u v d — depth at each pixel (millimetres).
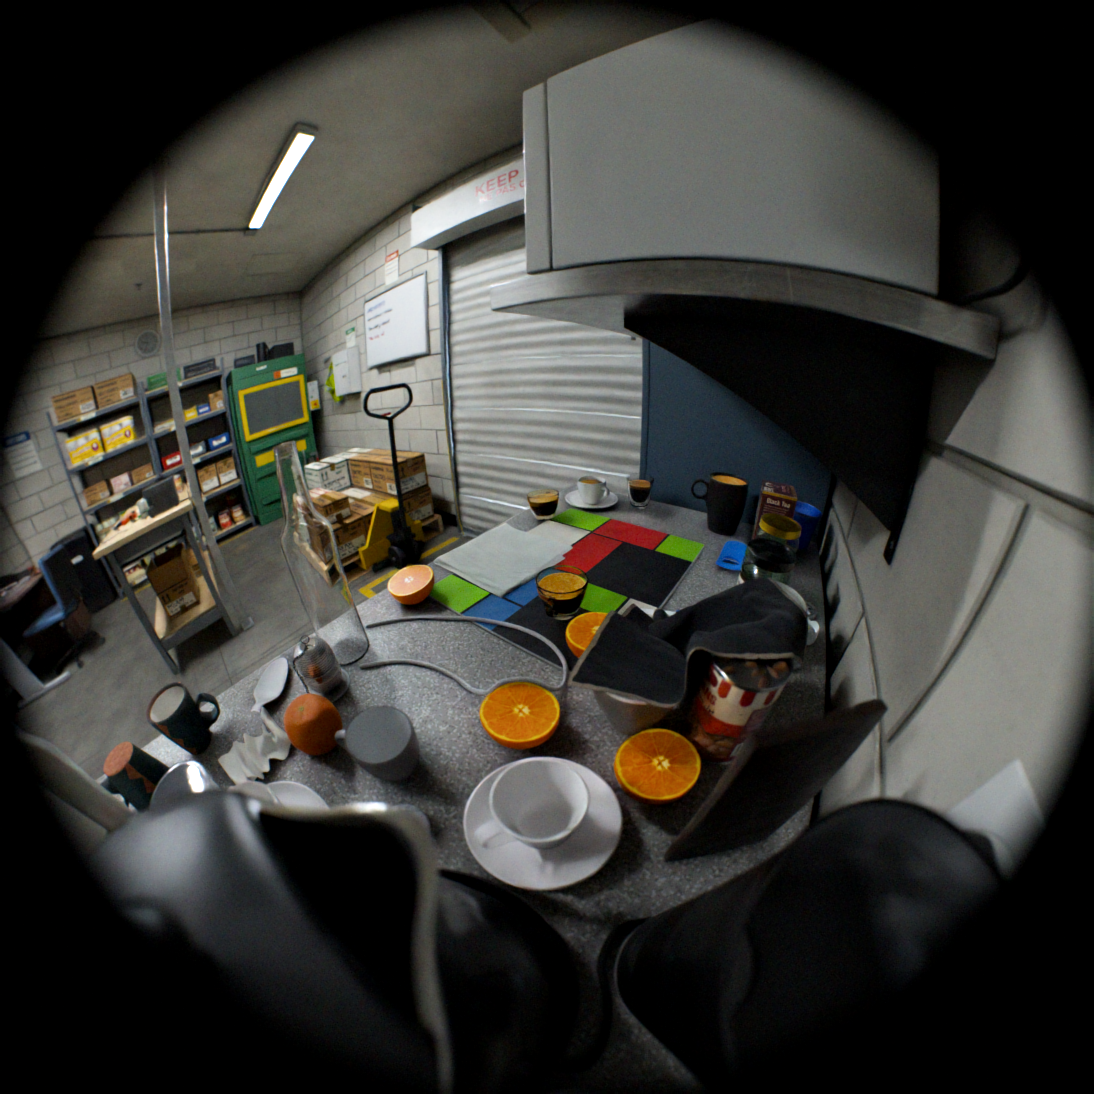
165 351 905
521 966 75
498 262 1731
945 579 143
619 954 132
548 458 2134
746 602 307
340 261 2483
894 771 131
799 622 274
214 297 2095
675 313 271
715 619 331
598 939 146
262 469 3133
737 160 130
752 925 125
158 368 1968
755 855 185
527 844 192
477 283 1859
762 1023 59
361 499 2550
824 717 123
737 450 693
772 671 233
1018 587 71
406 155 1145
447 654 419
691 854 191
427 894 51
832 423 253
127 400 1579
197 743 227
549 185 216
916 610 179
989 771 57
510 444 2248
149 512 1119
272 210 1217
